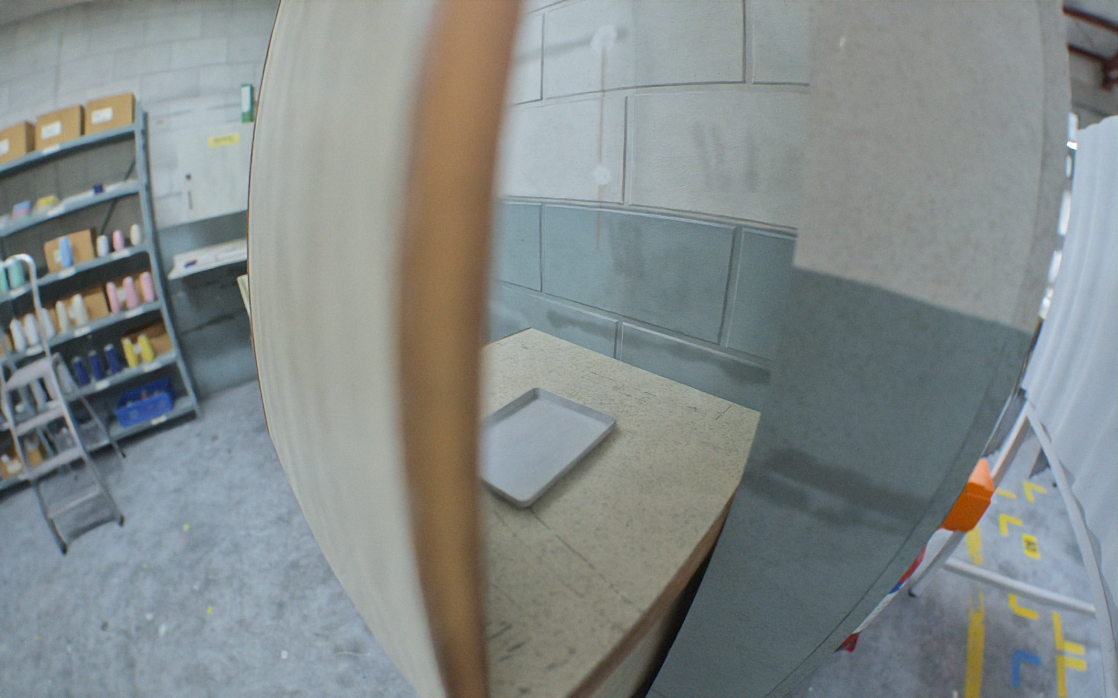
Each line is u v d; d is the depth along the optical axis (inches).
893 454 10.06
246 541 44.73
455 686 5.78
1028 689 15.21
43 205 30.37
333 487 7.44
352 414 5.30
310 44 6.25
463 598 5.31
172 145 57.55
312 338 6.48
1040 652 18.60
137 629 23.05
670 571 13.12
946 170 7.18
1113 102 62.81
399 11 3.34
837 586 12.19
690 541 14.43
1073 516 12.14
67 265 37.70
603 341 30.49
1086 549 9.25
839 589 12.14
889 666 28.82
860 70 7.83
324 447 7.24
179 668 21.98
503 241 34.99
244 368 87.60
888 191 8.51
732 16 16.97
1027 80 4.58
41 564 19.25
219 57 58.27
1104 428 10.89
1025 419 25.32
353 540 7.28
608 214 26.86
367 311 4.29
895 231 8.70
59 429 40.20
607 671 9.65
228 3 53.13
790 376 12.06
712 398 24.73
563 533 14.95
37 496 22.64
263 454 64.44
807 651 13.68
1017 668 18.99
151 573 32.16
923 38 6.23
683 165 22.24
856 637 23.72
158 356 61.51
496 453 19.38
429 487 4.33
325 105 5.17
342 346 5.16
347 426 5.61
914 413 9.38
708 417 22.75
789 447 12.65
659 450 20.01
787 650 14.48
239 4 55.50
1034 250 5.88
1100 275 13.87
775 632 14.78
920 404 9.21
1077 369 16.20
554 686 8.98
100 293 47.74
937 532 46.51
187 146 56.32
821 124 9.17
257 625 32.76
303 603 38.17
